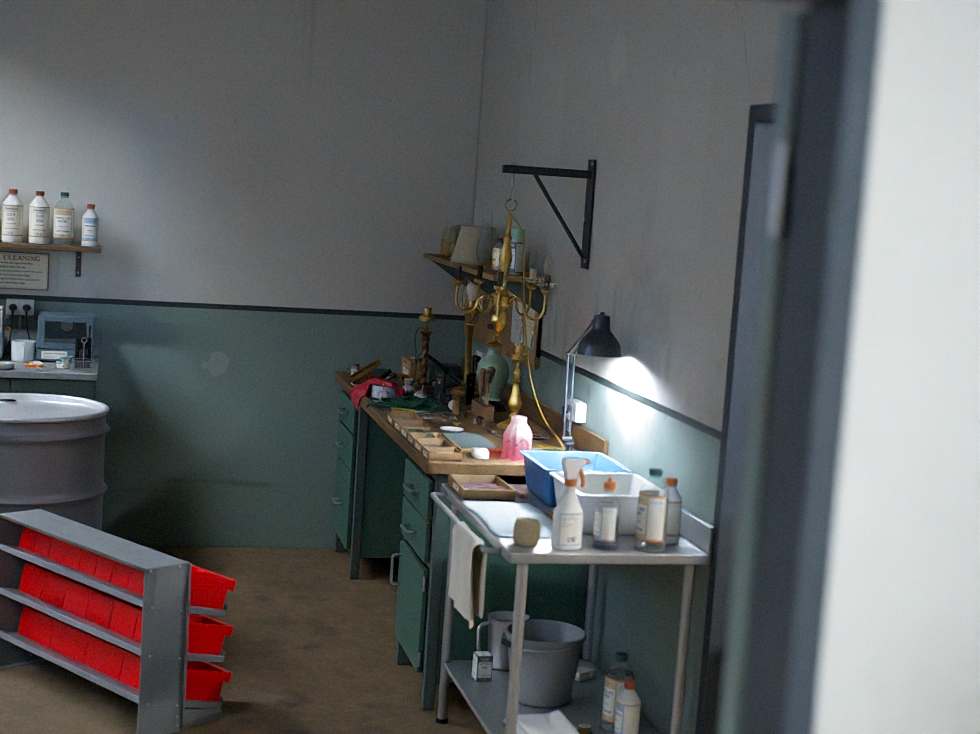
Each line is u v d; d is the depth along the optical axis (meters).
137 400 7.260
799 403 1.636
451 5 7.361
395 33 7.317
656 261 4.978
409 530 5.488
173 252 7.210
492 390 6.467
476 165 7.492
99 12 6.992
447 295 7.544
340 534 7.219
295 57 7.222
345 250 7.397
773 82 4.142
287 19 7.191
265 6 7.160
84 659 5.234
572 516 4.345
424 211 7.462
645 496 4.388
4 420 5.599
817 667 1.644
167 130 7.130
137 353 7.231
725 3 4.492
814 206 1.618
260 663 5.750
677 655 4.482
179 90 7.119
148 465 7.312
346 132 7.324
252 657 5.814
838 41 1.579
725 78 4.471
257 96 7.205
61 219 6.930
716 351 4.459
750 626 1.762
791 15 1.692
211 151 7.189
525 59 6.678
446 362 7.586
